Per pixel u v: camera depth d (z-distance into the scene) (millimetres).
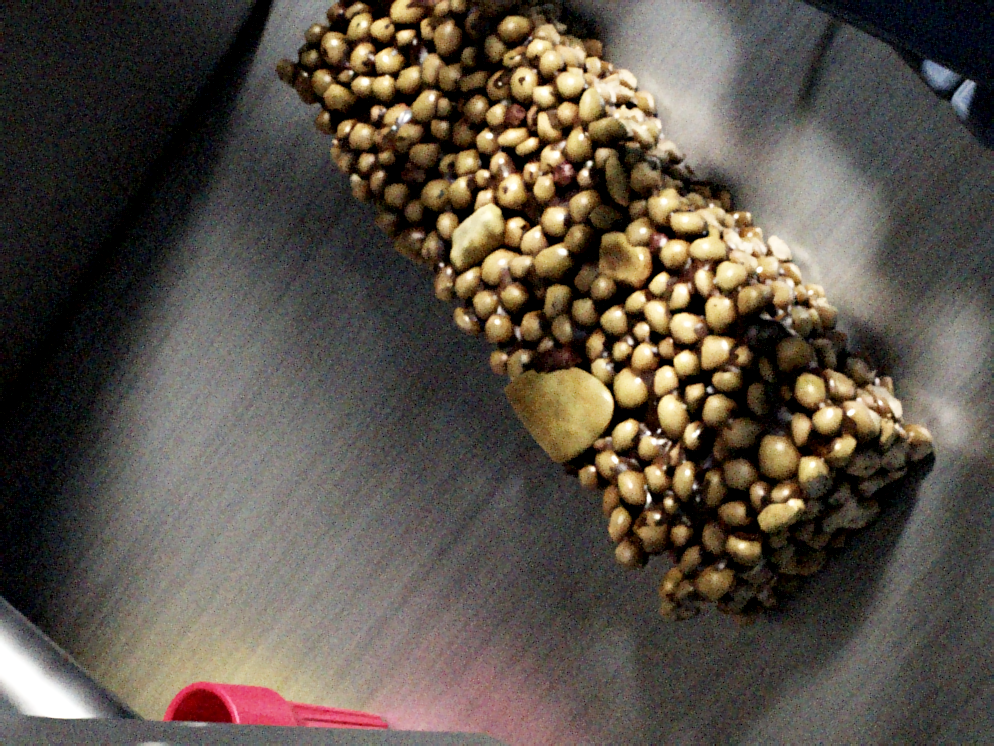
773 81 283
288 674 328
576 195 279
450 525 310
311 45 314
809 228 276
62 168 344
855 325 270
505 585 302
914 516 261
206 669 340
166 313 358
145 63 339
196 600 344
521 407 275
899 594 261
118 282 368
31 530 375
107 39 331
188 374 353
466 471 310
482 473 308
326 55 311
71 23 324
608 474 267
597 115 275
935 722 255
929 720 256
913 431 257
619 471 266
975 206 261
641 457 264
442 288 289
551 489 299
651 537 261
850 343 270
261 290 343
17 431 381
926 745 256
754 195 282
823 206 275
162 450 354
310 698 324
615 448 266
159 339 359
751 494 252
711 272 260
